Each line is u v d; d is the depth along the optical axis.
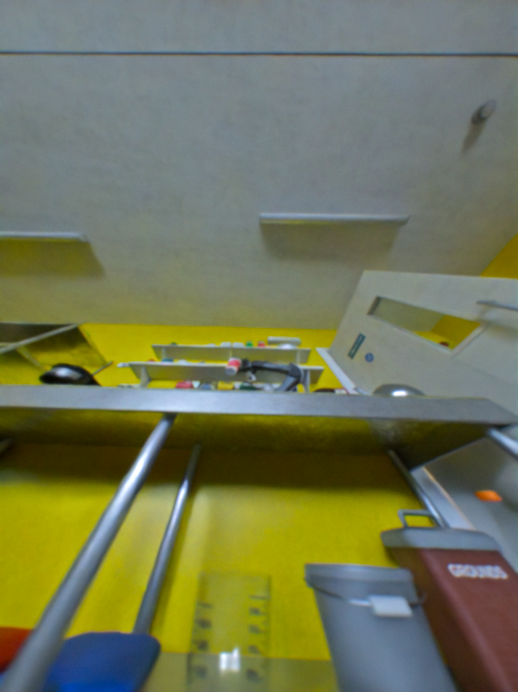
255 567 0.485
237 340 1.914
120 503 0.286
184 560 0.494
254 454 0.773
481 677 0.275
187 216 1.538
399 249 1.662
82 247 1.724
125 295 2.049
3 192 1.464
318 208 1.478
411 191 1.393
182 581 0.462
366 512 0.598
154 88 1.109
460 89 1.082
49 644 0.182
